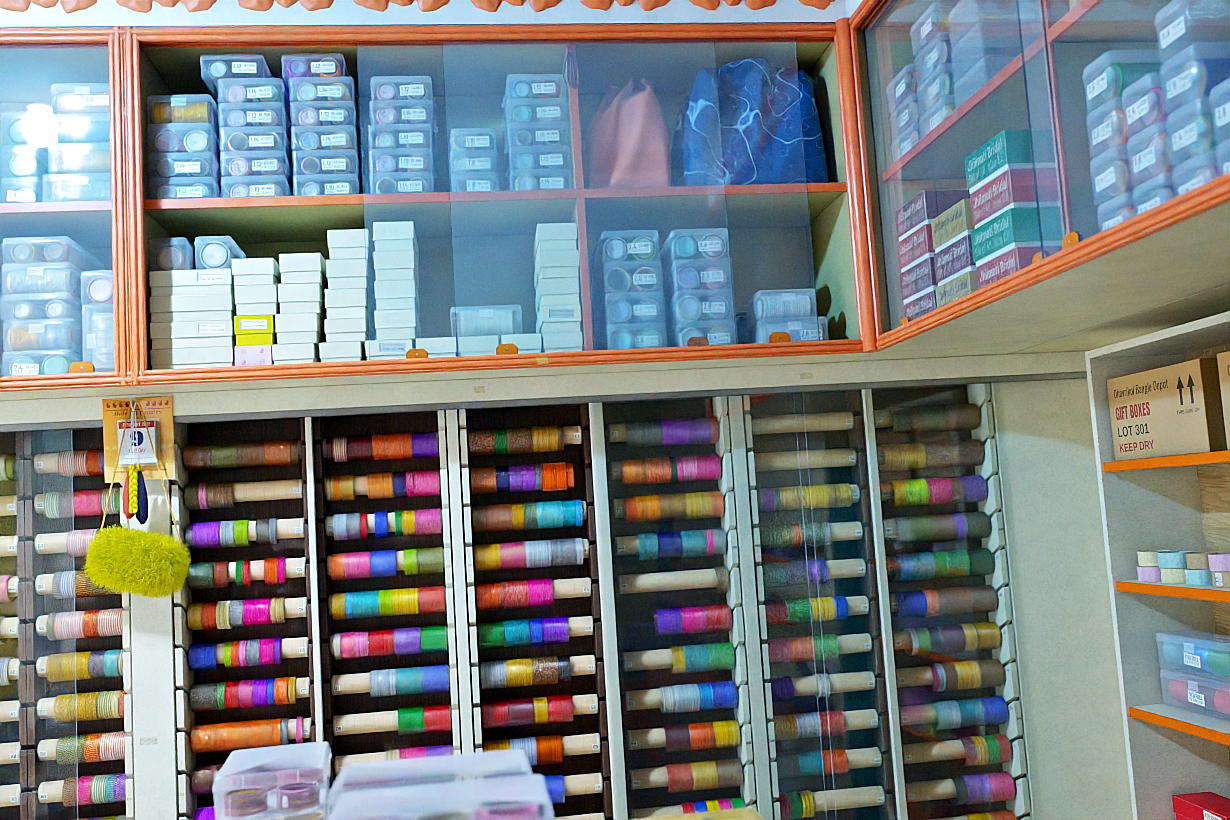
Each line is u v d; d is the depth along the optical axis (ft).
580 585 9.439
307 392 9.056
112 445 8.829
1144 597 8.452
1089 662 9.762
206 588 9.113
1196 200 5.022
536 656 9.688
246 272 8.805
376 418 9.729
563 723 9.657
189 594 9.175
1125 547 8.474
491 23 9.027
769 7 9.337
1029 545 9.805
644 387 9.401
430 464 9.746
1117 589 8.420
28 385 8.282
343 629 9.513
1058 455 9.925
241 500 9.210
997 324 8.064
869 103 9.295
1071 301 7.268
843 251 9.598
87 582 8.933
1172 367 7.735
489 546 9.388
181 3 8.736
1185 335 7.581
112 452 8.826
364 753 9.430
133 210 8.504
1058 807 9.595
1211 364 7.468
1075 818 9.603
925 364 9.728
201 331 8.708
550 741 9.271
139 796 8.703
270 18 8.810
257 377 8.505
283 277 8.839
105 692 8.934
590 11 9.141
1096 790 9.651
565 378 9.327
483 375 9.074
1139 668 8.389
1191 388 7.540
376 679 9.133
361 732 9.129
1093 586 9.839
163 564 8.628
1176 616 8.468
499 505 9.451
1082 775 9.650
